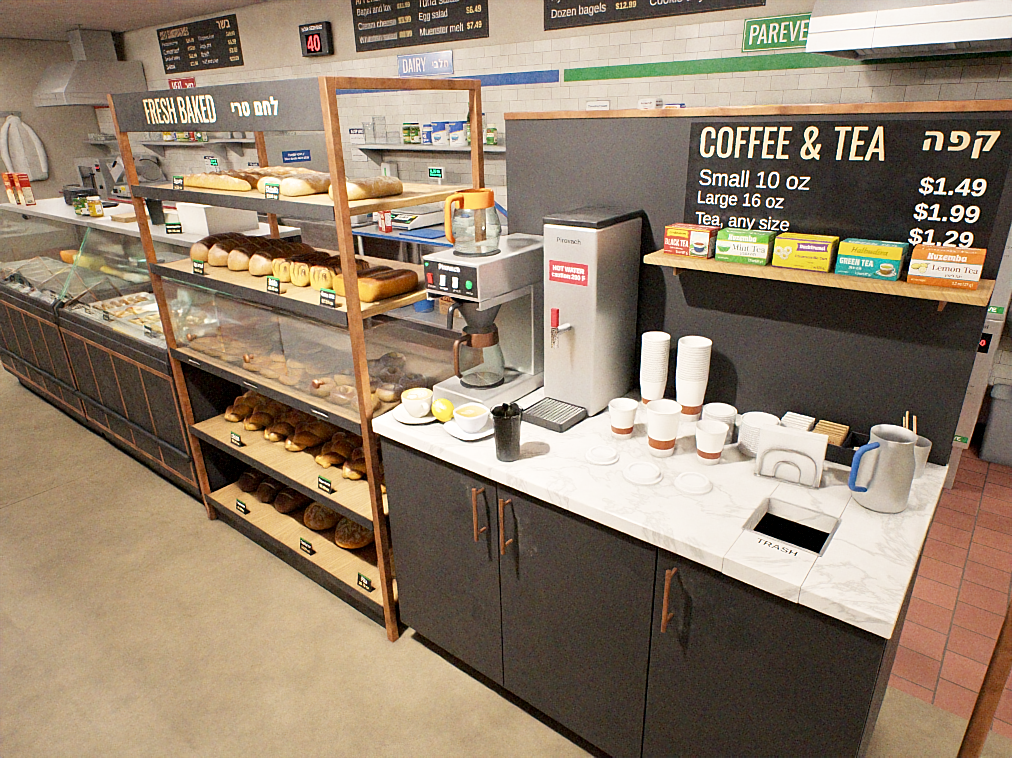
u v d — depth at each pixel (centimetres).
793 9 352.9
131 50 802.8
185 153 798.1
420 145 515.9
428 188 221.5
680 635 150.5
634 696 166.7
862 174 155.2
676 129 179.7
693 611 145.8
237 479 321.7
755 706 143.4
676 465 168.4
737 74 379.9
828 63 349.8
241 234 274.8
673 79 403.7
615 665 167.5
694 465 168.1
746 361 188.1
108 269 435.7
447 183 547.0
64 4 603.7
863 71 341.4
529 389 212.9
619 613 160.6
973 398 294.3
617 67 423.4
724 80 385.4
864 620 119.0
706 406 180.8
